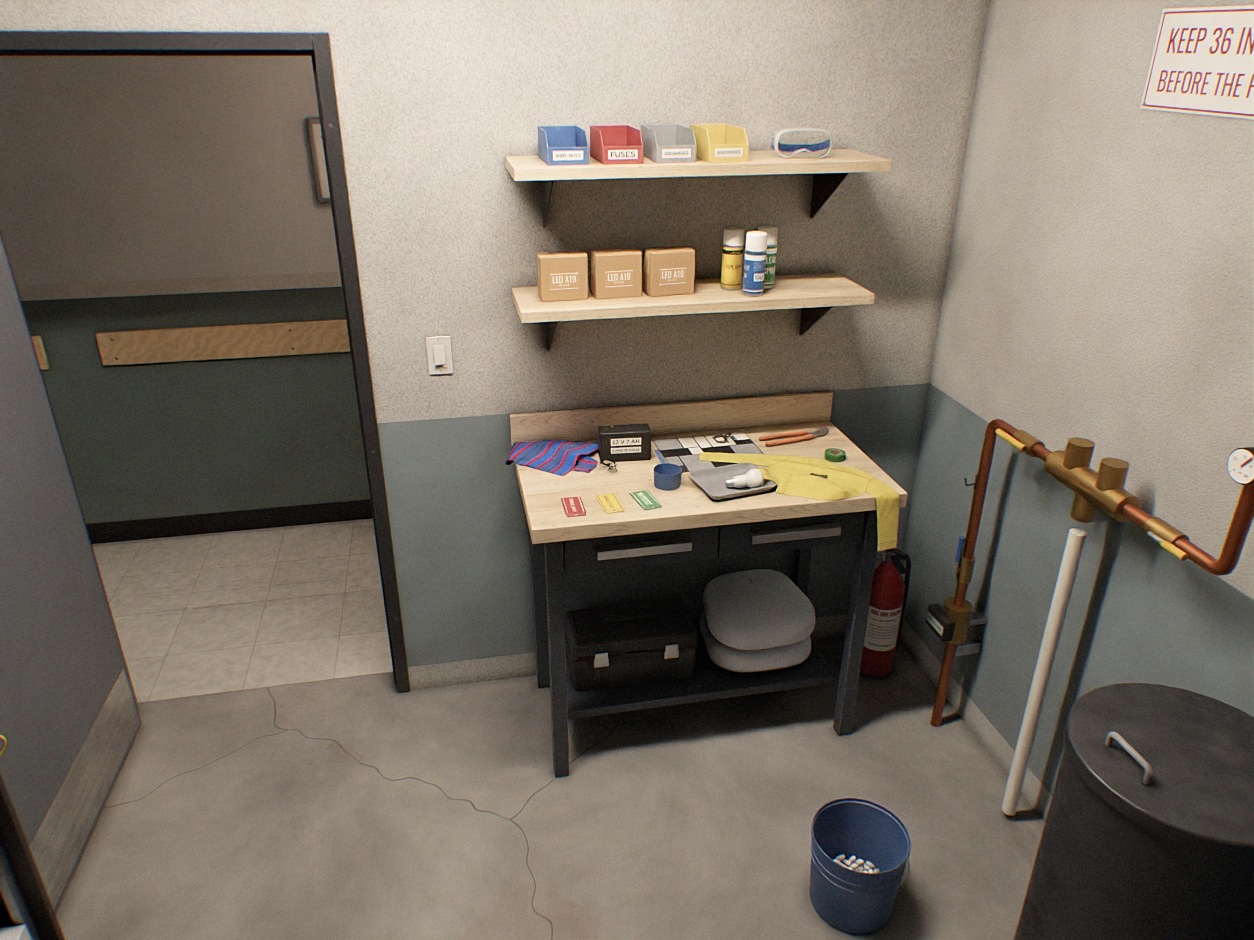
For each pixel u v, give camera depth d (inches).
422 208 97.85
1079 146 88.81
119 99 132.30
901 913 92.72
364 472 164.49
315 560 154.94
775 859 98.77
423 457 110.04
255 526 164.50
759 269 98.62
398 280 100.55
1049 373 96.13
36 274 139.87
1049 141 93.01
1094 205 87.50
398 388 105.78
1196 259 76.32
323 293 149.72
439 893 94.72
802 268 109.61
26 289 140.46
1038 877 74.67
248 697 122.83
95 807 102.36
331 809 104.98
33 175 134.17
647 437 105.95
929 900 94.13
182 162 137.41
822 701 122.35
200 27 86.77
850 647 110.26
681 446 110.90
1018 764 99.97
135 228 139.94
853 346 115.50
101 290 142.69
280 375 154.00
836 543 103.36
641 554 97.25
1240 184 71.57
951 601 110.97
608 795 107.05
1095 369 89.29
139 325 146.03
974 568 113.37
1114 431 87.46
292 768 110.85
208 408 153.90
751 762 112.00
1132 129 81.99
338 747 114.15
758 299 98.96
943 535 119.95
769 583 118.54
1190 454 78.70
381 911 92.75
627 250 99.05
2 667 85.28
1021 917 78.95
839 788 108.16
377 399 105.83
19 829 70.02
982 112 103.71
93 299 143.01
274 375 153.79
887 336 115.87
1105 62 84.51
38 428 95.55
